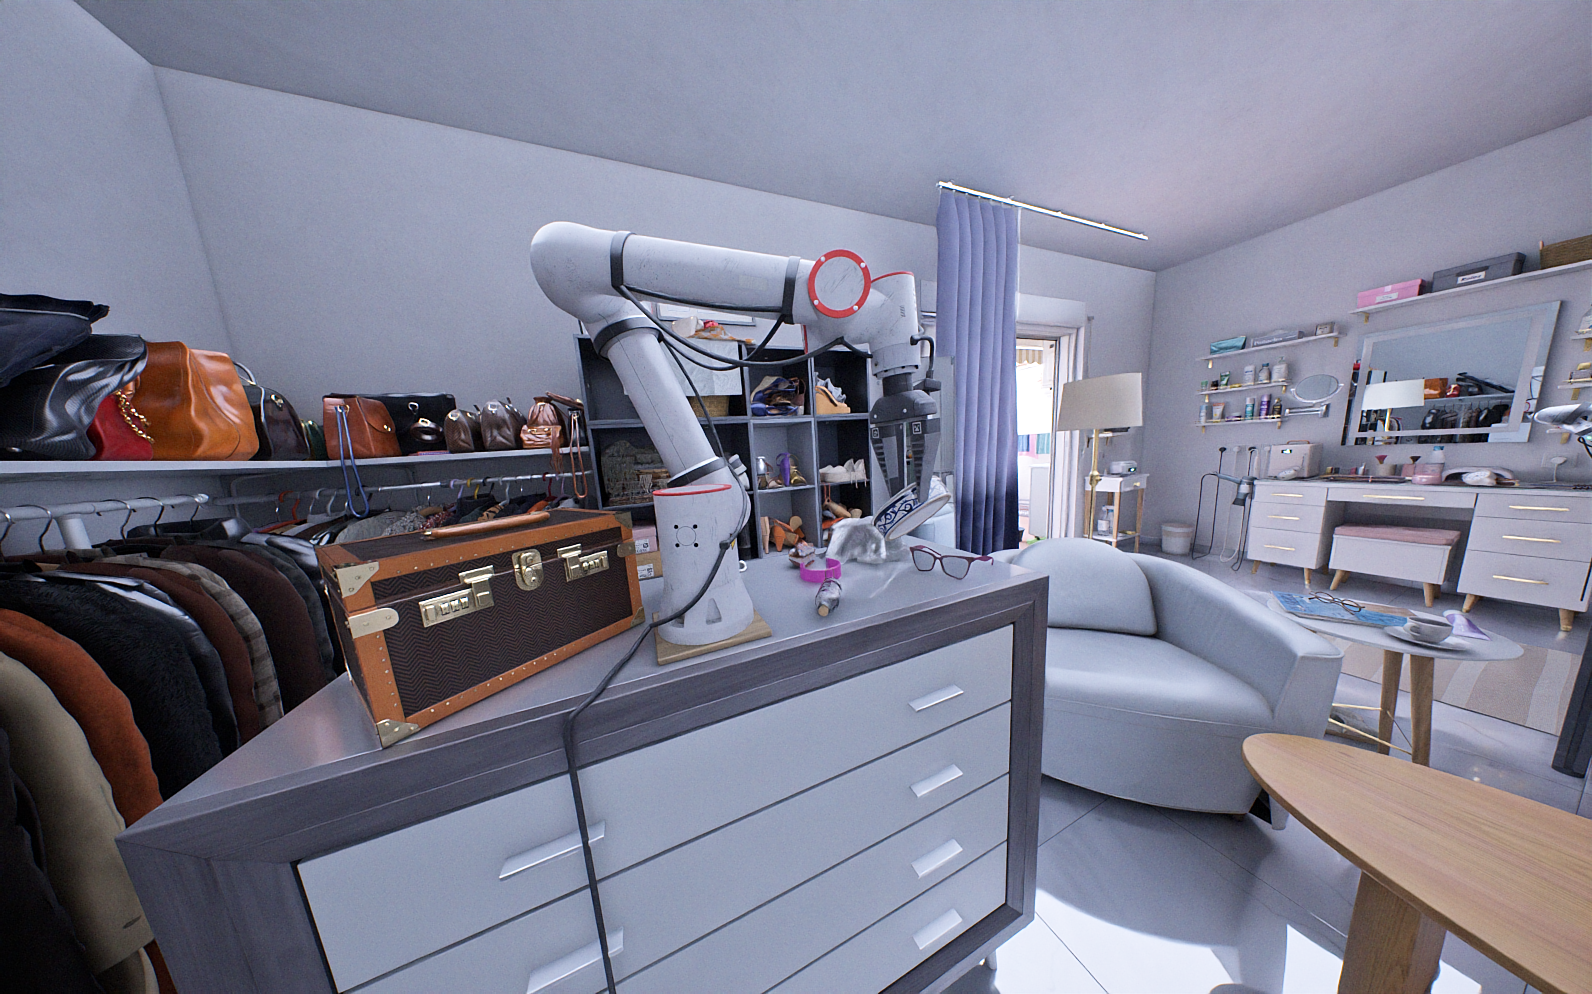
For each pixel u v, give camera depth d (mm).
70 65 1047
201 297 1303
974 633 644
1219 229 2816
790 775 538
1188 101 1671
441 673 401
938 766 654
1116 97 1625
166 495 1135
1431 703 1071
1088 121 1742
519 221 1663
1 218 892
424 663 389
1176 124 1795
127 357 778
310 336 1457
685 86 1443
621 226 1816
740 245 2042
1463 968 811
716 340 1624
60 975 517
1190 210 2535
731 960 537
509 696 437
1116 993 811
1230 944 874
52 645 558
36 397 670
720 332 1697
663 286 480
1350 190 2435
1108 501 3608
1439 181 2293
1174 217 2608
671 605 520
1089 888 999
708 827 498
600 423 1491
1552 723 1396
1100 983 827
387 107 1443
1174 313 3452
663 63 1354
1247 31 1386
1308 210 2640
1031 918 807
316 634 987
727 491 529
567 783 424
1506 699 1523
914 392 579
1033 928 926
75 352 752
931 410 563
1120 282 3346
